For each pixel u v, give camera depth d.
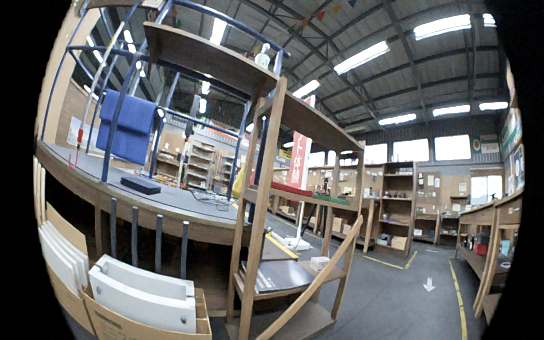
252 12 2.781
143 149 0.941
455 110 1.825
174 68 0.520
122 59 3.870
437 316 0.392
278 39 2.297
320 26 3.059
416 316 0.520
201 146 6.698
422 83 2.720
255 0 2.464
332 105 5.645
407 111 3.763
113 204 0.298
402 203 2.213
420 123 3.815
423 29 1.107
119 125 0.794
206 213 0.654
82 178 0.248
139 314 0.212
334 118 5.962
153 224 0.457
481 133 1.484
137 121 0.872
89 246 0.328
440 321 0.330
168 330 0.254
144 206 0.439
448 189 2.684
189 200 0.804
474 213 0.654
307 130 0.733
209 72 0.621
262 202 0.439
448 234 2.203
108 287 0.165
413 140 4.104
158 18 0.432
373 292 0.983
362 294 0.973
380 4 1.862
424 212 3.050
